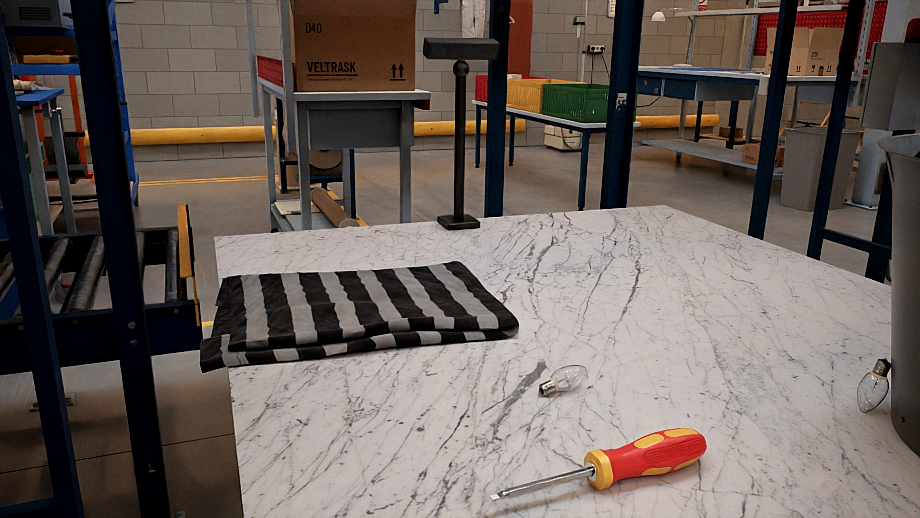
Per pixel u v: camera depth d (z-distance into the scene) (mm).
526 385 670
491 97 2459
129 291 1500
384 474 529
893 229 571
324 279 927
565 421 608
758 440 583
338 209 3535
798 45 5168
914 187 514
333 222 3464
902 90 2981
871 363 729
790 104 9062
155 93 6386
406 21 2917
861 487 523
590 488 517
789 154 5031
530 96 5330
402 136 3048
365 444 568
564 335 786
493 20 2384
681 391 664
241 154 6802
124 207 1450
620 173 1862
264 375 681
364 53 2892
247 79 6632
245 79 6626
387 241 1140
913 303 540
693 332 800
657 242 1161
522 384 672
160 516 1667
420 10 7032
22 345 1484
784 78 2897
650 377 690
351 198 4510
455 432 588
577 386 670
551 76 7746
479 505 496
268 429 587
